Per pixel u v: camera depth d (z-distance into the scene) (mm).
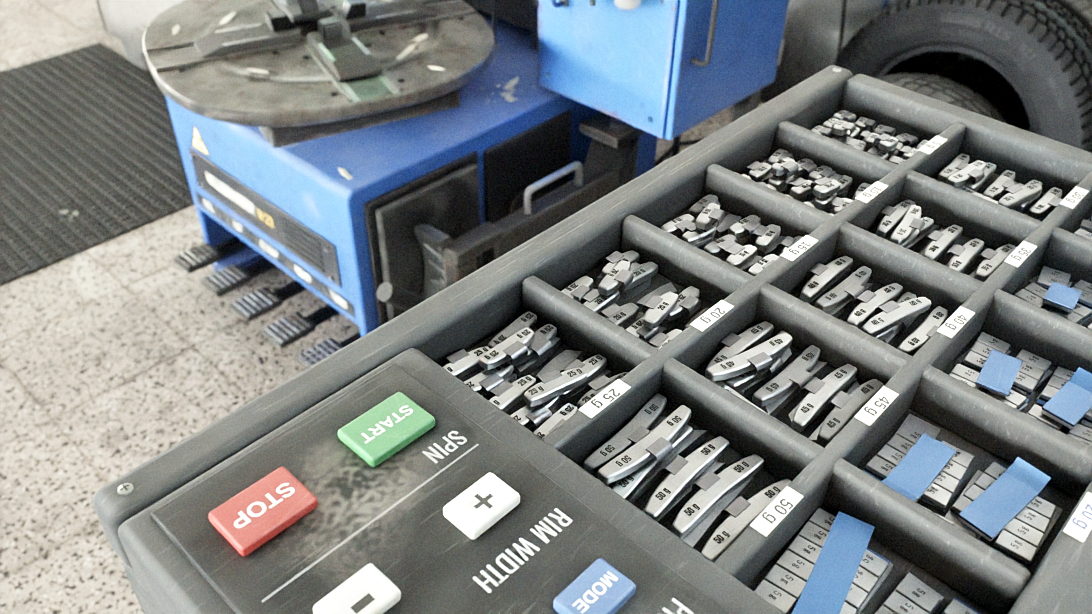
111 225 2301
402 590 407
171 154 2582
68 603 1480
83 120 2717
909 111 805
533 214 1673
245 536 419
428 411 493
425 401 498
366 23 1696
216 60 1592
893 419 533
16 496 1645
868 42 2116
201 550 421
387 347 539
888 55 2105
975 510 479
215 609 402
